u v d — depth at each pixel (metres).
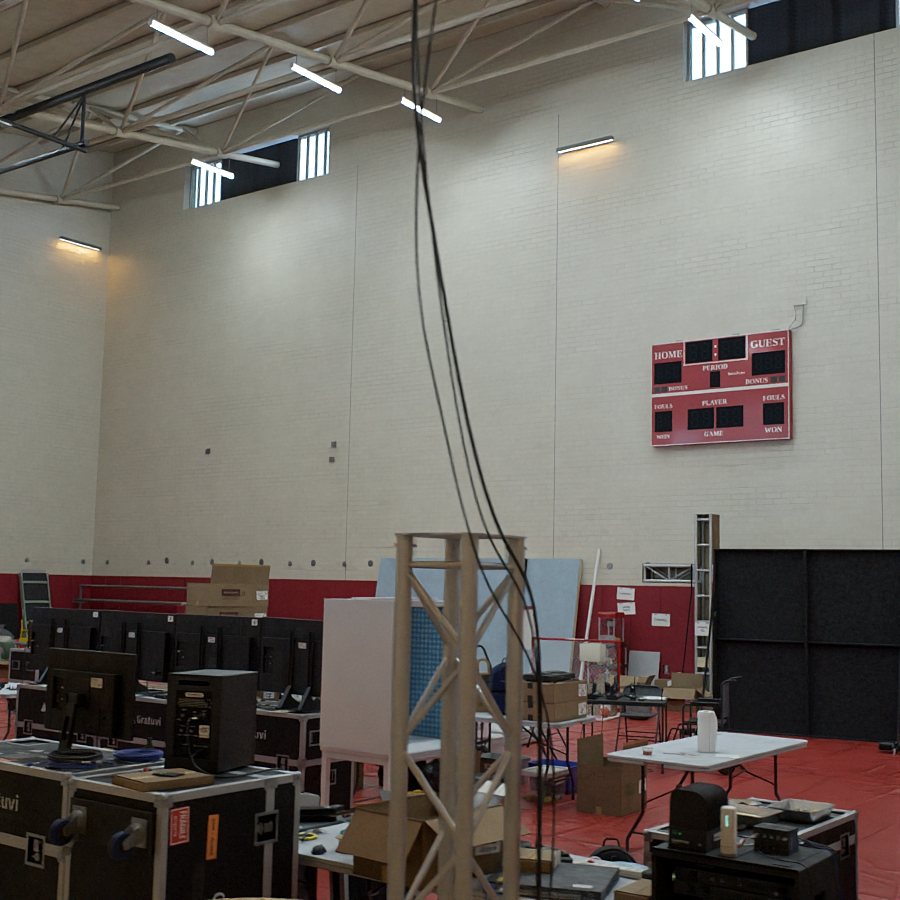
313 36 24.373
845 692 15.309
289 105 28.450
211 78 24.439
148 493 30.157
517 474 23.495
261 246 28.552
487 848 4.674
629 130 22.731
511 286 24.029
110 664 5.113
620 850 6.469
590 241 23.011
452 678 3.370
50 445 30.384
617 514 22.075
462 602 3.355
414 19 3.108
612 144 22.928
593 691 12.673
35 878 4.691
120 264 31.770
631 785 9.923
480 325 24.400
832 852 4.110
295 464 27.162
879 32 19.999
